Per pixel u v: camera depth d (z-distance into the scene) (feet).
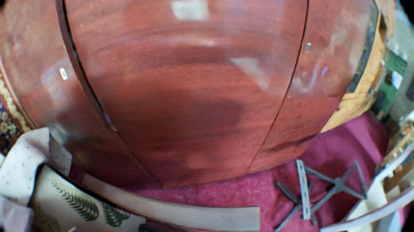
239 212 0.747
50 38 0.326
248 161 2.041
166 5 0.522
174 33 0.649
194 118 1.151
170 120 1.124
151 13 0.537
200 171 1.991
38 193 0.273
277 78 0.970
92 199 0.728
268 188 2.392
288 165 2.744
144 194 2.386
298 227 1.542
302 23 0.621
